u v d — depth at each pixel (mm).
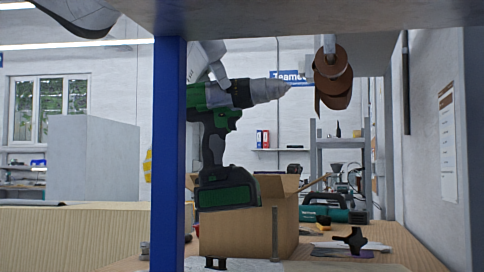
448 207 1375
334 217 2324
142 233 3737
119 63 9739
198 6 625
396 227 2180
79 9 856
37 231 3903
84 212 3842
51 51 10048
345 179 5536
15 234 3937
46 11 869
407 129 2146
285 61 9105
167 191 737
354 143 3651
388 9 636
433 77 1574
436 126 1535
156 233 735
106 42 8425
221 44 833
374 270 1206
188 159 10307
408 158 2243
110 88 9730
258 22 690
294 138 8950
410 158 2172
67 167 6106
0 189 9996
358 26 709
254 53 9232
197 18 673
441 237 1487
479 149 799
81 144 6097
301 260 1345
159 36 761
